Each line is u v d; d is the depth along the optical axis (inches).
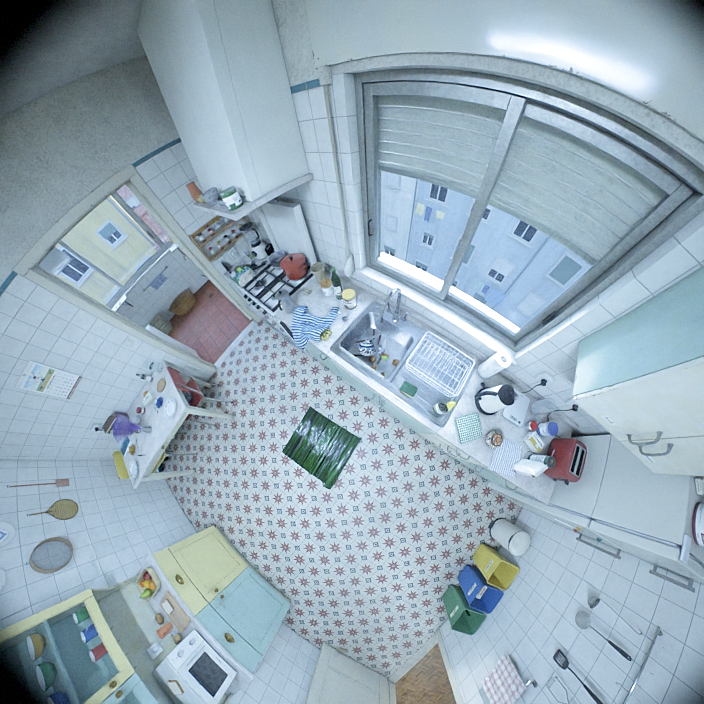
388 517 59.45
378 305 51.87
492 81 7.93
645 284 10.80
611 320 16.77
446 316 42.73
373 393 53.33
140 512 37.79
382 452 69.34
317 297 54.03
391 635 37.58
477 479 63.42
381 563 51.89
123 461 38.64
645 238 9.46
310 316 50.14
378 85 12.80
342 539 55.99
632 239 10.80
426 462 67.30
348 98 14.63
